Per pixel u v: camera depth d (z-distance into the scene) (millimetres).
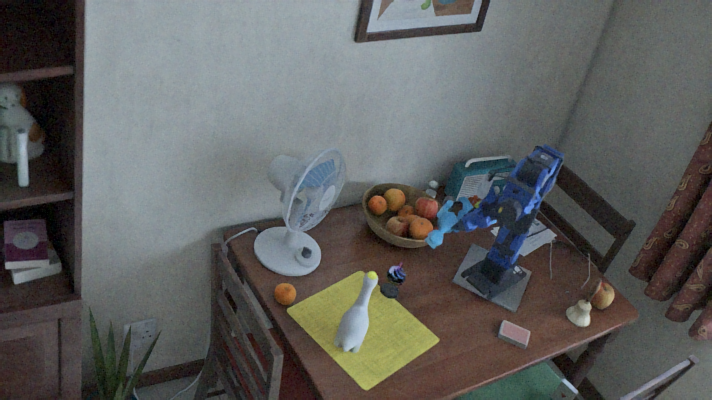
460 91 2191
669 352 2073
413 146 2278
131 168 2002
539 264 2066
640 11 2060
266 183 2182
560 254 2100
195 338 2551
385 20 1926
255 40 1860
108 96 1842
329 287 2010
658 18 1993
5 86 1484
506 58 2165
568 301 1928
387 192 2217
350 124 2135
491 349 1798
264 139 2073
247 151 2083
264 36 1861
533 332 1838
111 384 2256
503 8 2034
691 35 1881
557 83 2318
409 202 2250
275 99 1996
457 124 2280
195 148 2022
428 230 2040
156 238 2191
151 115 1913
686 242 1823
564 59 2255
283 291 1940
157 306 2384
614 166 2268
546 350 1781
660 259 1971
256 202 2219
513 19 2073
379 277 2042
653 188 2104
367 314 1821
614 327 1833
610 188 2297
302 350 1826
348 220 2256
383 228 2207
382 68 2039
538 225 2216
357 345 1792
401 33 1957
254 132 2047
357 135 2172
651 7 2013
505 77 2216
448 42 2052
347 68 2002
